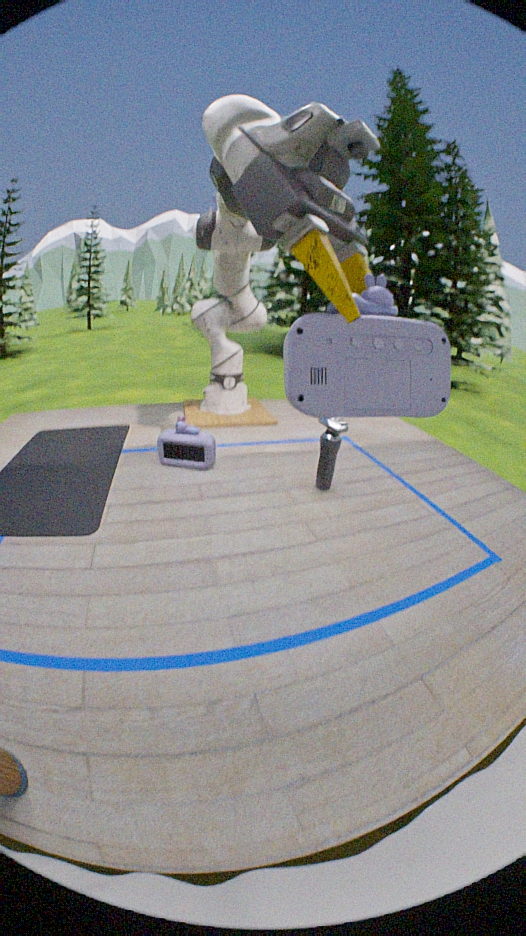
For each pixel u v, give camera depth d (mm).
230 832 91
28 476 562
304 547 463
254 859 61
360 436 951
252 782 145
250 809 117
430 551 451
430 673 246
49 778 93
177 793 124
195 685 241
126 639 279
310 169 187
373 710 215
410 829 68
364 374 206
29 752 109
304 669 268
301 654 287
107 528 459
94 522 461
